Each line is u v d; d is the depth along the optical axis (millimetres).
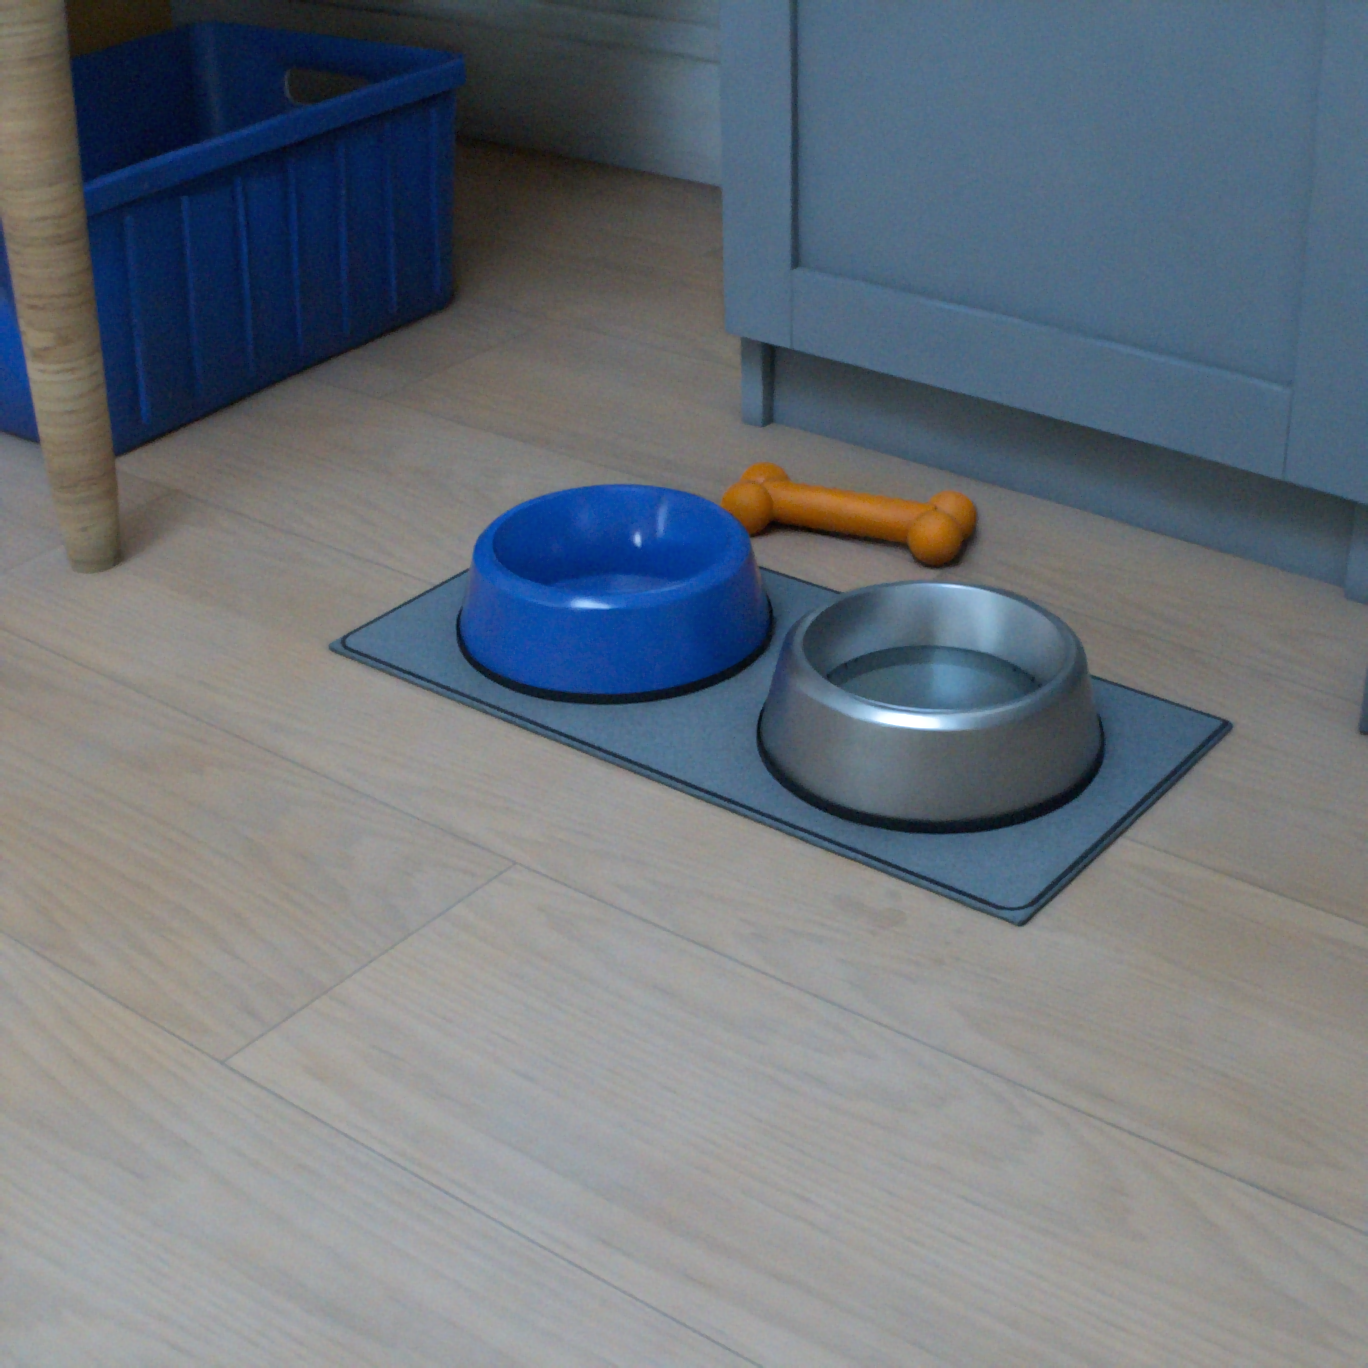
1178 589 1289
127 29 1759
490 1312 806
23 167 1203
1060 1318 795
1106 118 1227
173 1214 853
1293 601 1273
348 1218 851
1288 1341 778
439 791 1119
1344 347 1185
